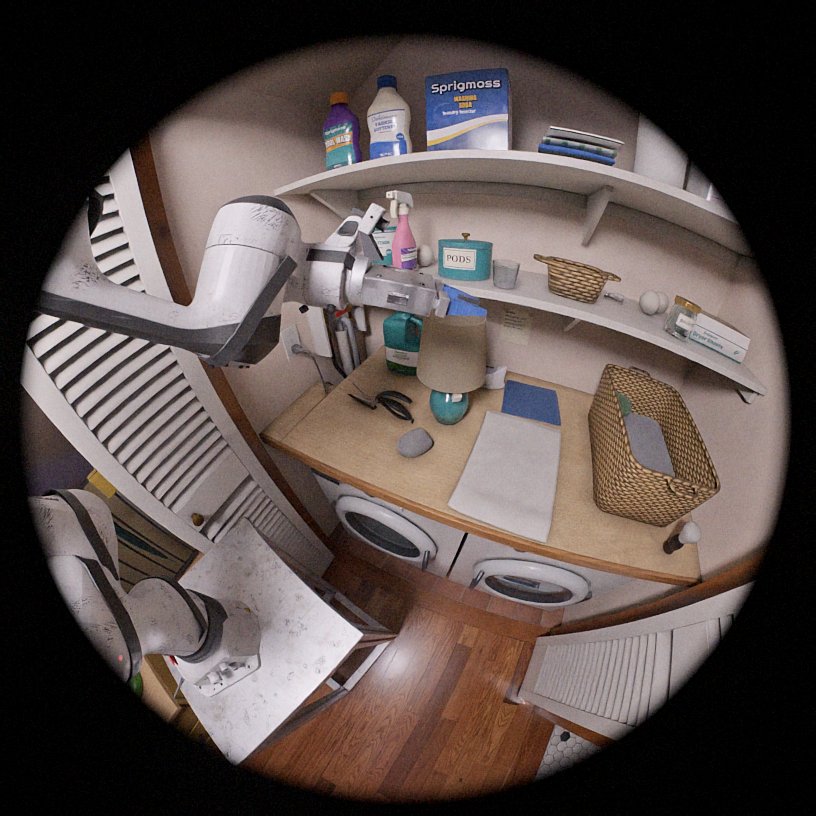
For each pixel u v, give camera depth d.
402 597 1.134
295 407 0.868
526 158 0.286
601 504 0.507
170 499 0.432
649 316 0.466
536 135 0.400
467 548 0.788
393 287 0.269
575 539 0.477
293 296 0.287
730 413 0.363
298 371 0.879
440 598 1.120
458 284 0.537
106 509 0.180
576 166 0.255
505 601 1.071
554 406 0.804
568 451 0.666
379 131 0.386
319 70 0.297
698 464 0.393
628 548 0.430
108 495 0.656
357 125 0.401
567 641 0.643
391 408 0.839
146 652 0.125
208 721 0.182
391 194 0.464
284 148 0.453
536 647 0.838
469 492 0.583
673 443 0.522
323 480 0.942
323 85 0.358
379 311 1.068
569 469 0.620
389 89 0.302
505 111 0.275
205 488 0.523
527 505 0.547
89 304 0.085
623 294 0.589
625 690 0.267
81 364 0.214
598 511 0.517
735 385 0.339
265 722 0.209
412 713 0.689
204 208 0.373
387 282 0.265
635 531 0.456
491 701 0.698
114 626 0.095
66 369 0.193
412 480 0.634
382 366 1.032
